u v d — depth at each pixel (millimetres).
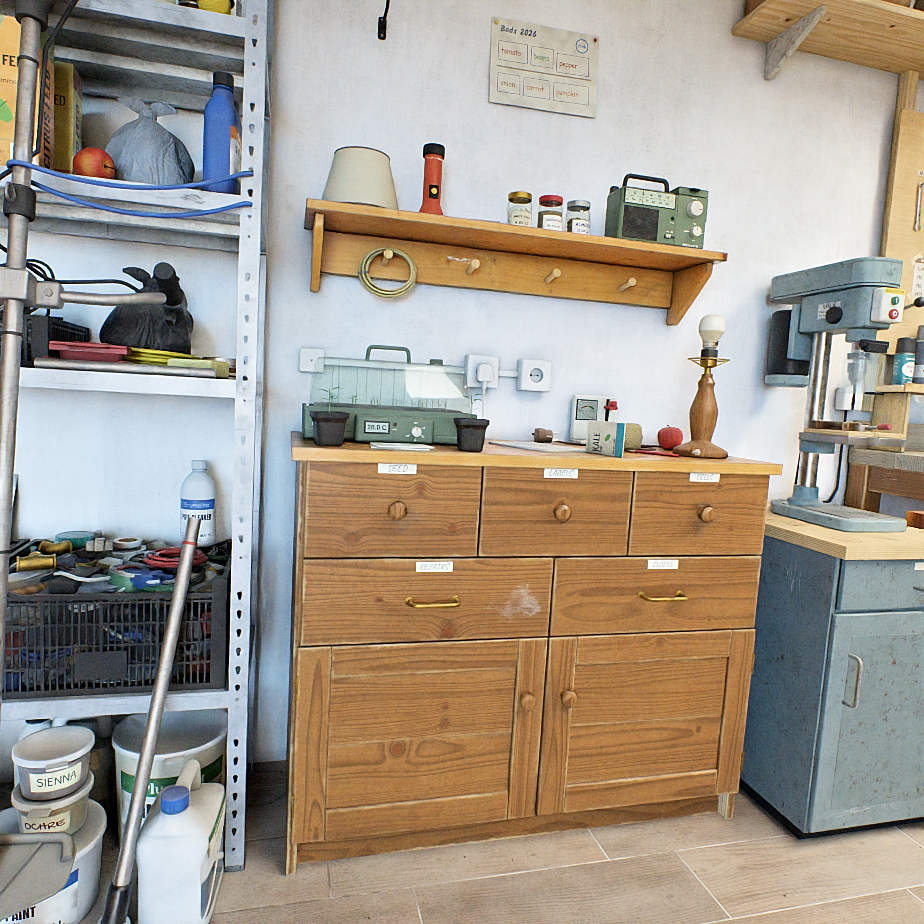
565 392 1833
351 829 1334
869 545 1427
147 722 1183
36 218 1447
